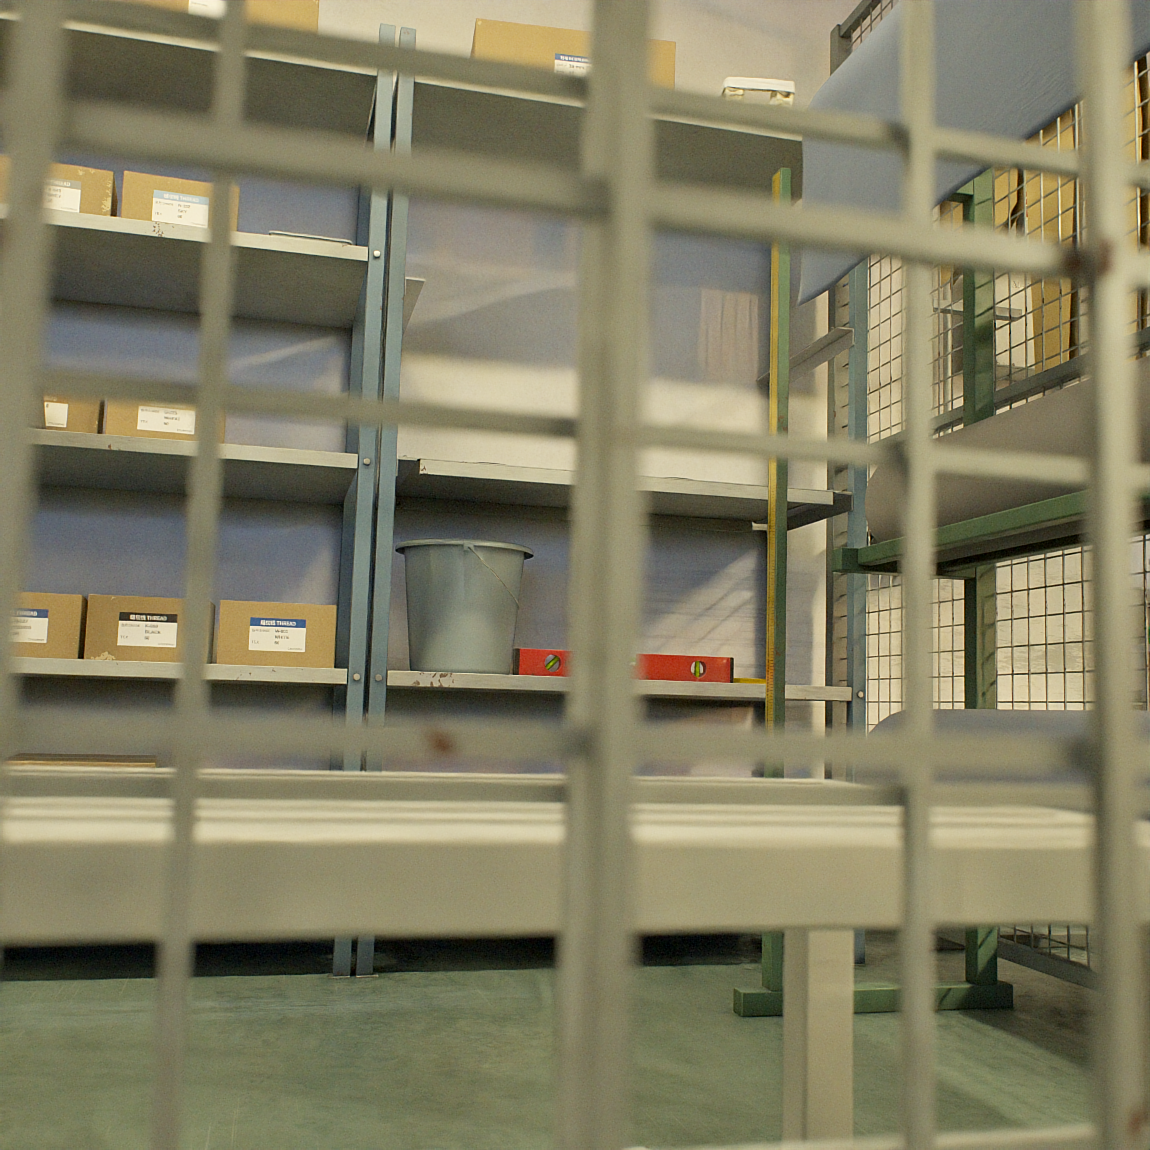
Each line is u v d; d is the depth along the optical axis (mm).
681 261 3007
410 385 2810
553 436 171
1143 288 129
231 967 2264
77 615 2231
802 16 3157
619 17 112
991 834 289
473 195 111
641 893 258
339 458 2295
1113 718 117
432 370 2826
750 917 263
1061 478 190
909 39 188
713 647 2932
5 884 228
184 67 2373
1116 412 121
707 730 111
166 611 2240
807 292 2069
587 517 167
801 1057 493
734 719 2928
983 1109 1563
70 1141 1356
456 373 2840
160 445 2217
